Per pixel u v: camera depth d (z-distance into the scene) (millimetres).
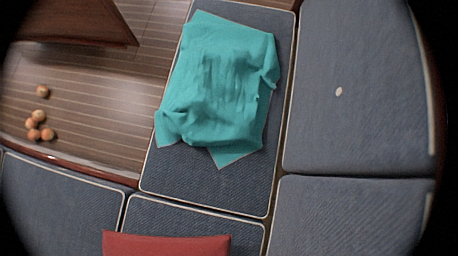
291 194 496
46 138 1081
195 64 608
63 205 614
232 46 663
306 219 402
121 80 1206
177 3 1320
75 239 590
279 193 570
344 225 291
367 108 299
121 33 985
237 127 585
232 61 616
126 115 1157
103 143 1125
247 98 631
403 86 234
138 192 648
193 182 621
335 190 335
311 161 439
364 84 316
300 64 624
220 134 602
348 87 359
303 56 611
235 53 618
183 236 588
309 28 602
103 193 621
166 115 620
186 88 615
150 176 628
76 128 1148
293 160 530
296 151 524
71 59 1253
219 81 617
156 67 1217
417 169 201
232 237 584
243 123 585
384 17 282
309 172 465
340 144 351
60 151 1121
